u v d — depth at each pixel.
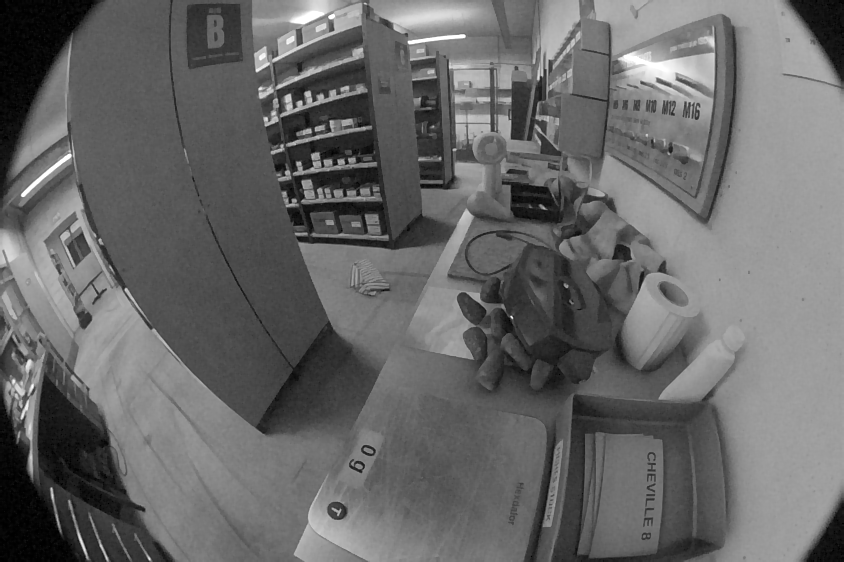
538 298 0.262
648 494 0.143
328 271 2.121
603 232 0.444
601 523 0.137
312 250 2.451
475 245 0.515
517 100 2.897
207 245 0.688
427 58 2.465
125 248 0.362
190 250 0.618
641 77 0.311
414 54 2.481
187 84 0.381
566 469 0.159
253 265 0.927
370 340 1.510
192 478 0.699
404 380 0.293
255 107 0.710
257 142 0.790
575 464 0.195
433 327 0.356
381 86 1.535
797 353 0.068
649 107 0.317
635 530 0.120
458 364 0.307
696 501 0.116
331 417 1.117
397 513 0.164
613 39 0.418
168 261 0.534
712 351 0.155
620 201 0.582
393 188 2.099
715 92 0.132
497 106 4.198
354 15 1.081
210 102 0.508
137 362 1.227
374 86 1.460
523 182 0.933
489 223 0.594
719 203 0.203
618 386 0.258
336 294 1.868
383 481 0.187
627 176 0.526
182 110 0.415
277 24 2.036
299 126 2.102
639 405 0.197
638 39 0.293
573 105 0.637
